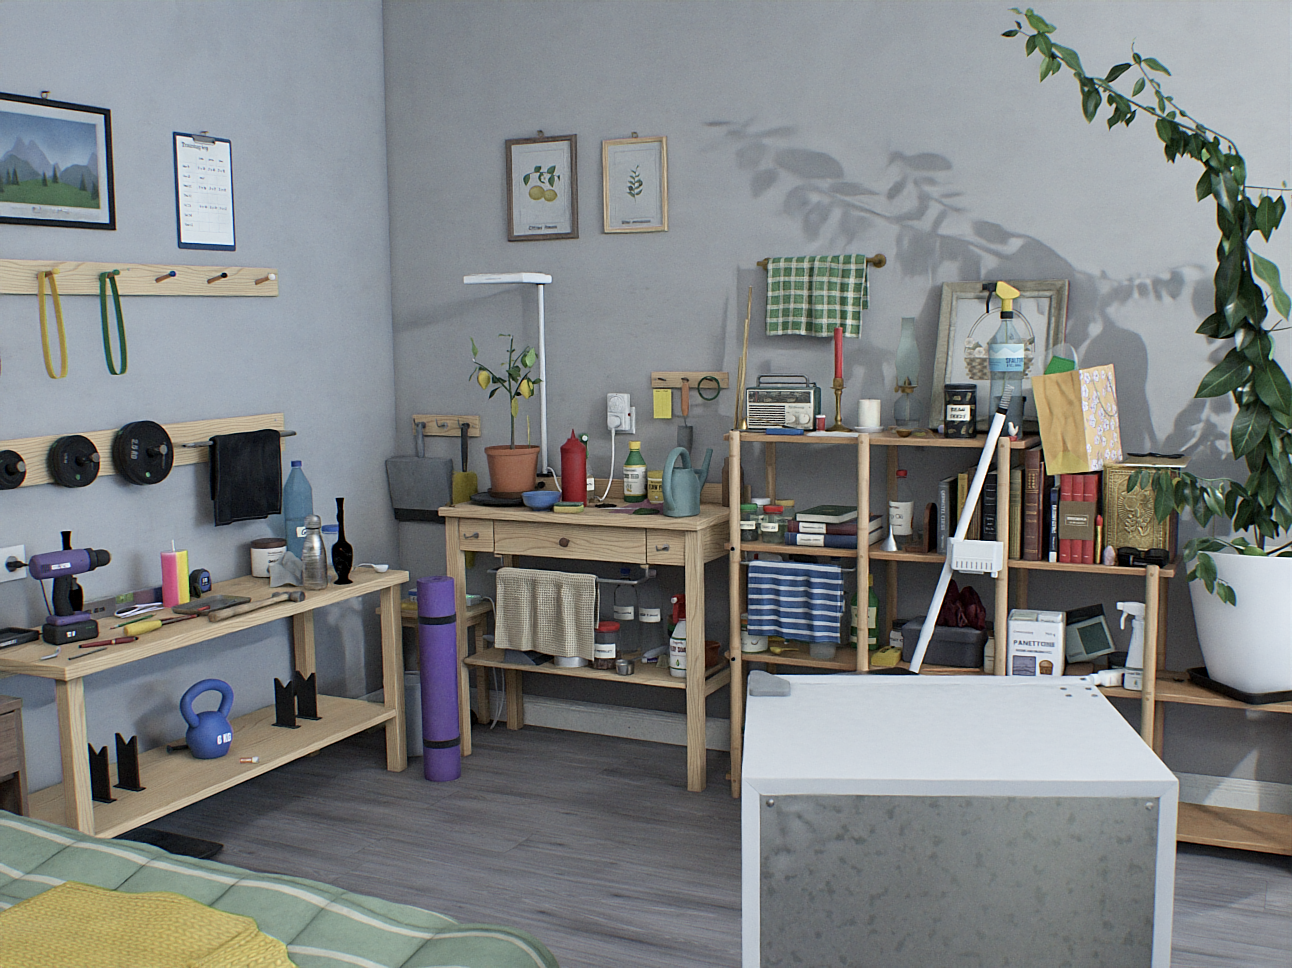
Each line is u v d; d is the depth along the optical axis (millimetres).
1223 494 3371
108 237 3638
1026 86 3749
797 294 4032
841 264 3965
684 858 3502
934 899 1530
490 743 4494
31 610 3465
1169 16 3566
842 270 3969
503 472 4280
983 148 3821
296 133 4290
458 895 3290
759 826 1538
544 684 4674
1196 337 3632
